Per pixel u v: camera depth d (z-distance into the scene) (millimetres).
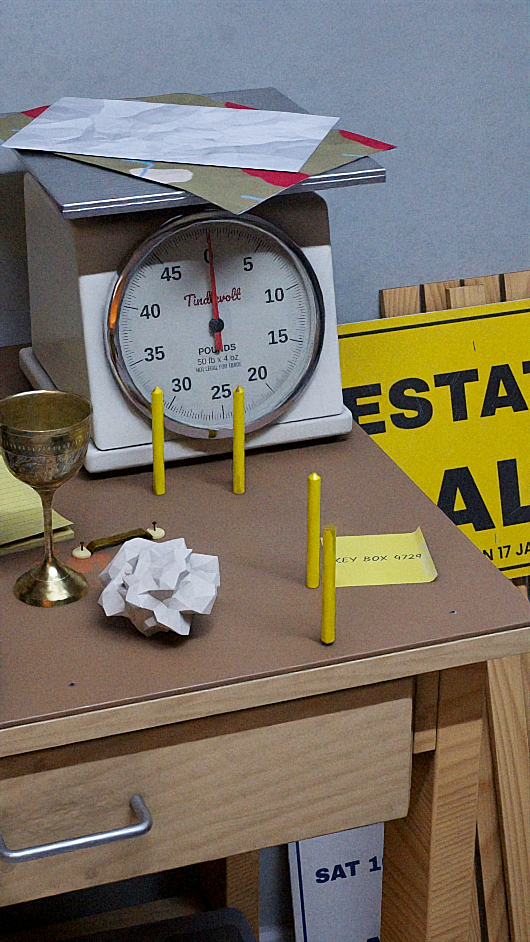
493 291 2001
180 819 1386
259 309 1606
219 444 1620
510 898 2061
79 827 1359
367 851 2238
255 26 1811
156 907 2154
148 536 1518
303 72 1846
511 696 2038
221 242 1585
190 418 1602
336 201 1915
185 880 2204
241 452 1566
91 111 1679
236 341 1604
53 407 1417
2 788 1323
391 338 1953
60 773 1335
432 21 1870
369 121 1891
